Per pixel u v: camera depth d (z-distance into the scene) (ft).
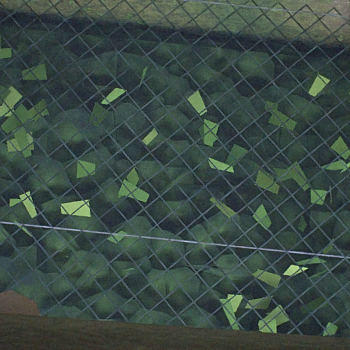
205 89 8.658
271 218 8.418
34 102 8.510
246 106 8.632
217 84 8.668
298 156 8.550
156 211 8.443
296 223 8.436
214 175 8.509
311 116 8.622
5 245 8.371
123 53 8.714
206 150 8.552
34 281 8.314
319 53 8.809
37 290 8.300
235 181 8.459
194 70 8.691
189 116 8.609
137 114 8.607
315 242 8.406
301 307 8.095
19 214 8.424
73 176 8.494
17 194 8.458
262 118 8.613
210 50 8.729
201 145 8.560
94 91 8.643
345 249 8.397
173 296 8.303
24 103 8.574
